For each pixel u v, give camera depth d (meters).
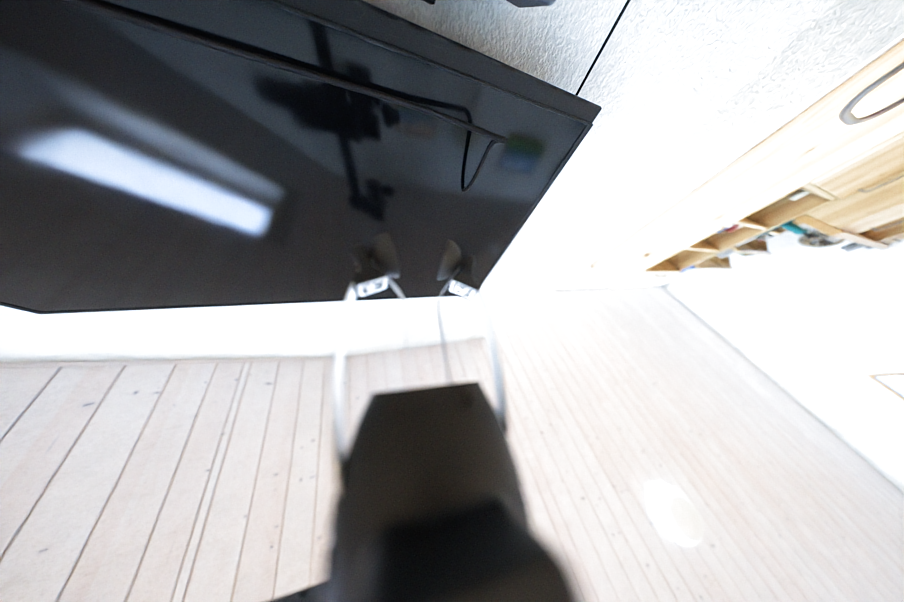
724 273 2.719
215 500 0.747
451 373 1.514
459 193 0.329
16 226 0.248
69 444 0.623
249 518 0.777
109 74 0.164
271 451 0.916
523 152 0.288
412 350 1.550
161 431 0.747
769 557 1.288
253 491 0.820
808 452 1.918
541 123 0.259
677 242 1.402
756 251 2.018
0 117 0.172
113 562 0.577
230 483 0.791
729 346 2.736
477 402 0.080
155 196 0.248
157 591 0.596
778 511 1.489
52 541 0.541
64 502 0.576
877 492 1.829
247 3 0.148
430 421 0.070
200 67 0.169
